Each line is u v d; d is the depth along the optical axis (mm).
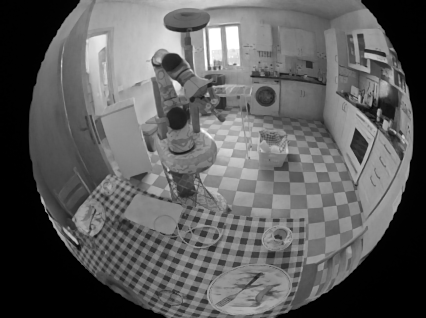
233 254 383
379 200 551
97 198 553
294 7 2146
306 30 2358
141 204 581
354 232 674
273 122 3091
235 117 3417
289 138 2492
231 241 436
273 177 1734
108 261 235
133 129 1567
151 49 2383
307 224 1053
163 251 380
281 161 1823
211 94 462
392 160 498
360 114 1255
